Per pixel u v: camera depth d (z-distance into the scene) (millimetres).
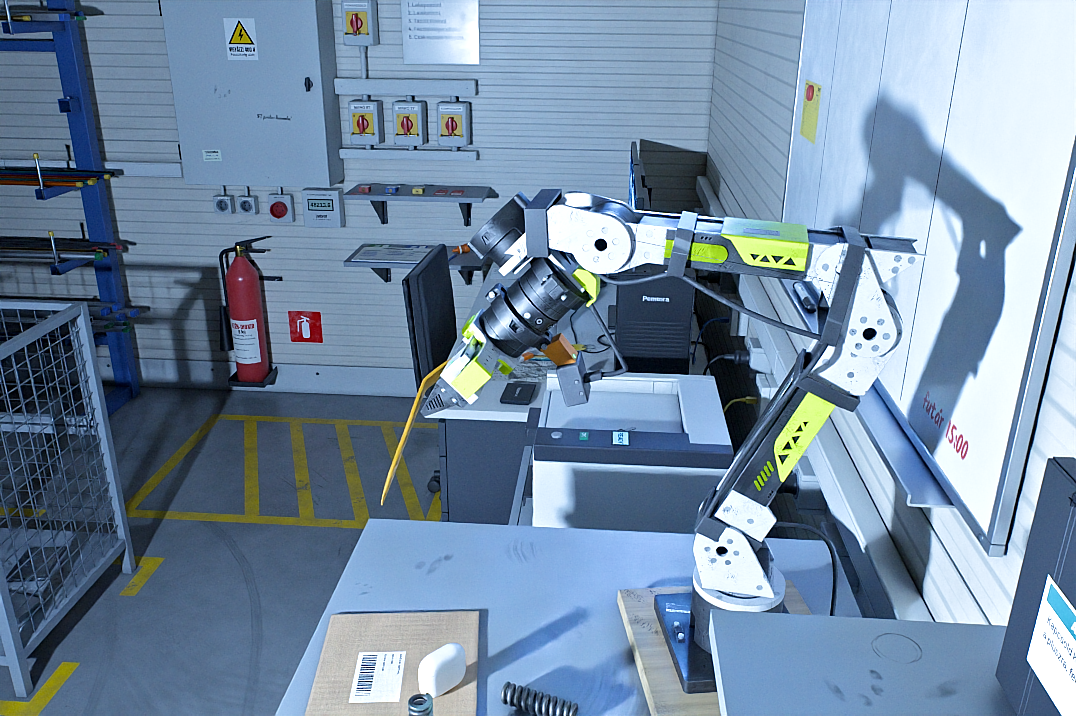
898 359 1146
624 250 807
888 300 792
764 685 580
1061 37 758
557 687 930
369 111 3616
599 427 1782
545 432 1681
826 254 767
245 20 3408
